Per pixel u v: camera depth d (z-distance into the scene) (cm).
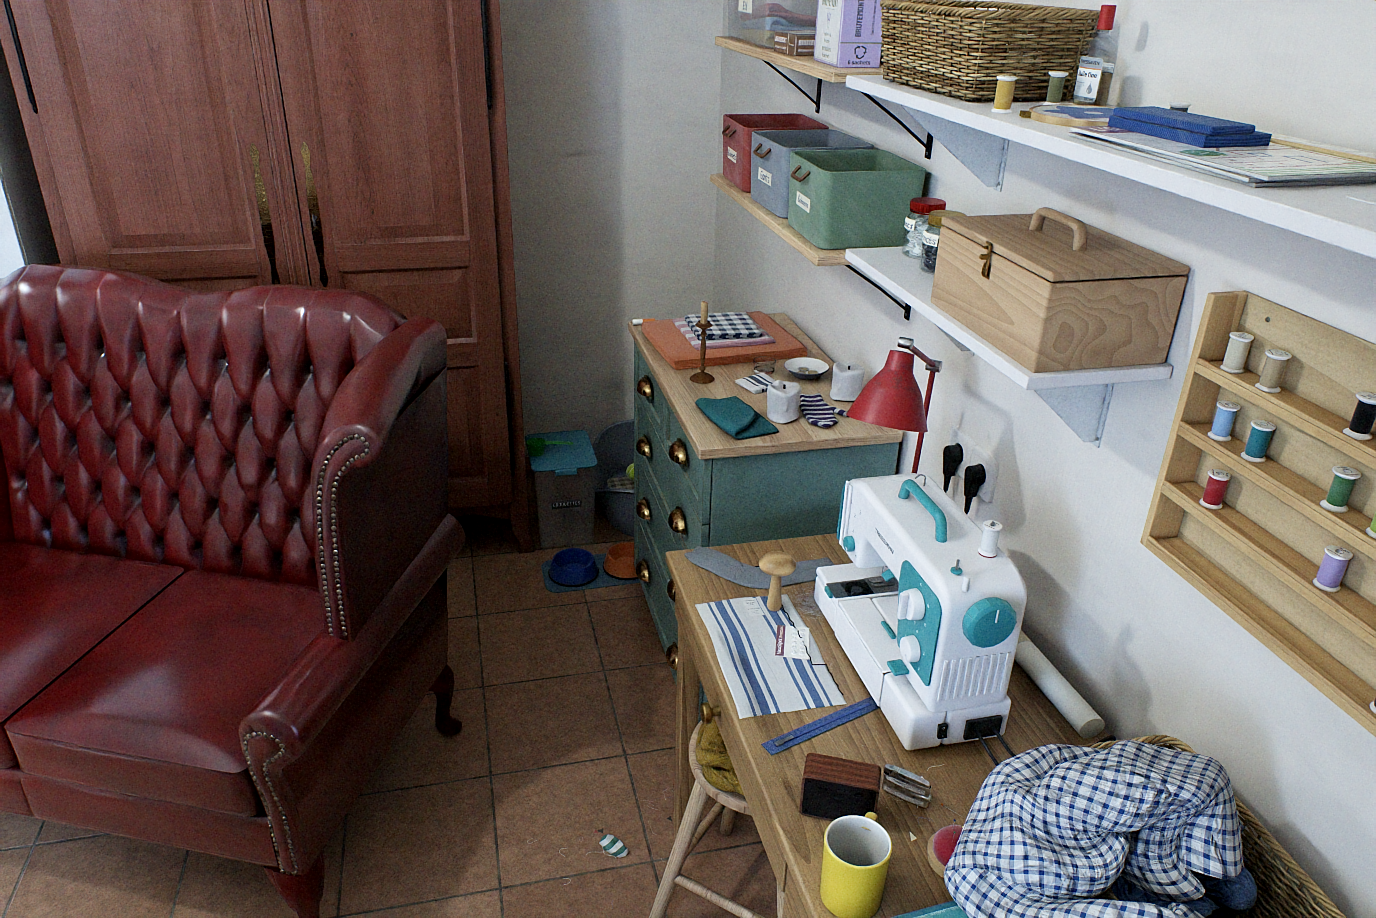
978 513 186.5
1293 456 113.6
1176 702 137.5
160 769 178.2
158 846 217.3
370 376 189.2
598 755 244.9
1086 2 143.4
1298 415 106.7
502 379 294.6
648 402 258.8
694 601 175.7
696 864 216.2
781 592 178.7
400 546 205.1
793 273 275.0
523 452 309.6
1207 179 91.9
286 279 267.5
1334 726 112.2
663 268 353.0
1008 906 108.2
